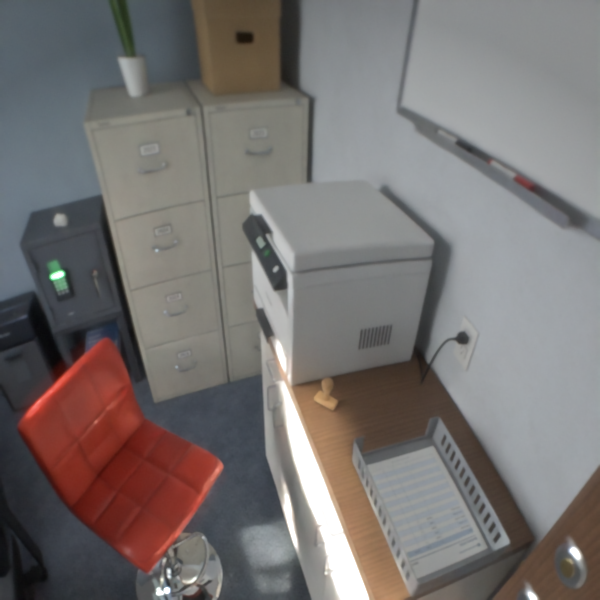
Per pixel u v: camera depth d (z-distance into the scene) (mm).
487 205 786
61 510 1958
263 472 2084
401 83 911
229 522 1936
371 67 1035
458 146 764
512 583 706
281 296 1051
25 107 1552
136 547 1126
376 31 977
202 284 1907
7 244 1879
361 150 1222
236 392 2376
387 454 1015
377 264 929
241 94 1447
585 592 530
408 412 1097
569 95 562
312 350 1065
